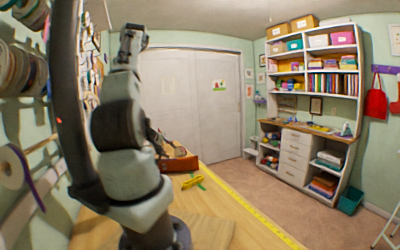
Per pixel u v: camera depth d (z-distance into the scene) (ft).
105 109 0.577
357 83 3.420
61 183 1.201
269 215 5.037
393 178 3.008
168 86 6.925
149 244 0.774
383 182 3.406
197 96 7.838
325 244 3.336
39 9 0.359
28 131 0.742
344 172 4.101
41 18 0.421
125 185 0.631
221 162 9.672
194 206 1.608
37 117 0.882
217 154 9.436
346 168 4.126
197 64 7.298
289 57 6.124
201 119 8.336
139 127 0.641
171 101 7.215
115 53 5.306
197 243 1.079
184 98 7.455
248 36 7.320
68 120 0.600
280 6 3.791
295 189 6.277
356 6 2.193
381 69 2.723
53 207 0.935
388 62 2.398
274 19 4.919
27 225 0.525
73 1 0.391
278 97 7.433
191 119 7.947
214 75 7.896
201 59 7.310
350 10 2.563
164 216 0.833
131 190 0.647
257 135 10.011
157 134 1.703
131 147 0.646
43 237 0.649
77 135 0.659
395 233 2.390
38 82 0.608
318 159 5.119
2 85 0.275
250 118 9.589
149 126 0.708
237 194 1.764
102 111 0.570
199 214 1.403
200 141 8.677
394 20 1.444
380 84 2.882
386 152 3.252
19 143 0.618
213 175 2.234
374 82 3.164
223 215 1.451
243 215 1.425
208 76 7.770
